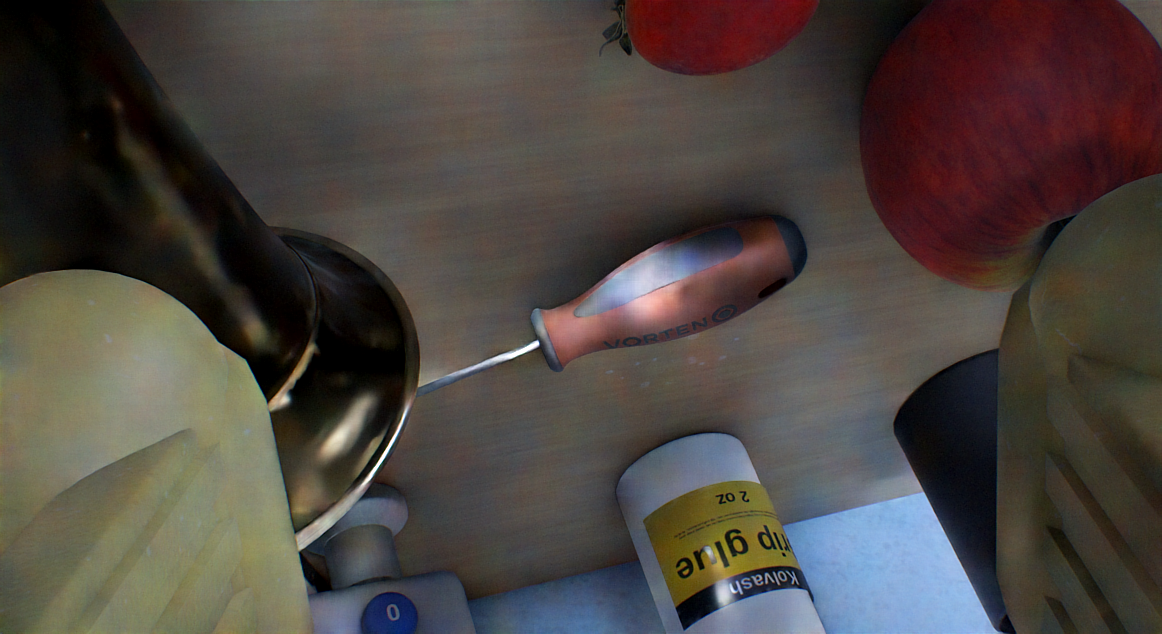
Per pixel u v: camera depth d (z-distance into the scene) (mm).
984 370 473
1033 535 80
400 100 279
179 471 73
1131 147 274
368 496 402
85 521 66
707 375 424
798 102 325
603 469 454
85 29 191
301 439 236
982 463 459
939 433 473
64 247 199
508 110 293
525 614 525
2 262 198
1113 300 71
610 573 543
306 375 237
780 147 337
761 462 493
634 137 315
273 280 233
